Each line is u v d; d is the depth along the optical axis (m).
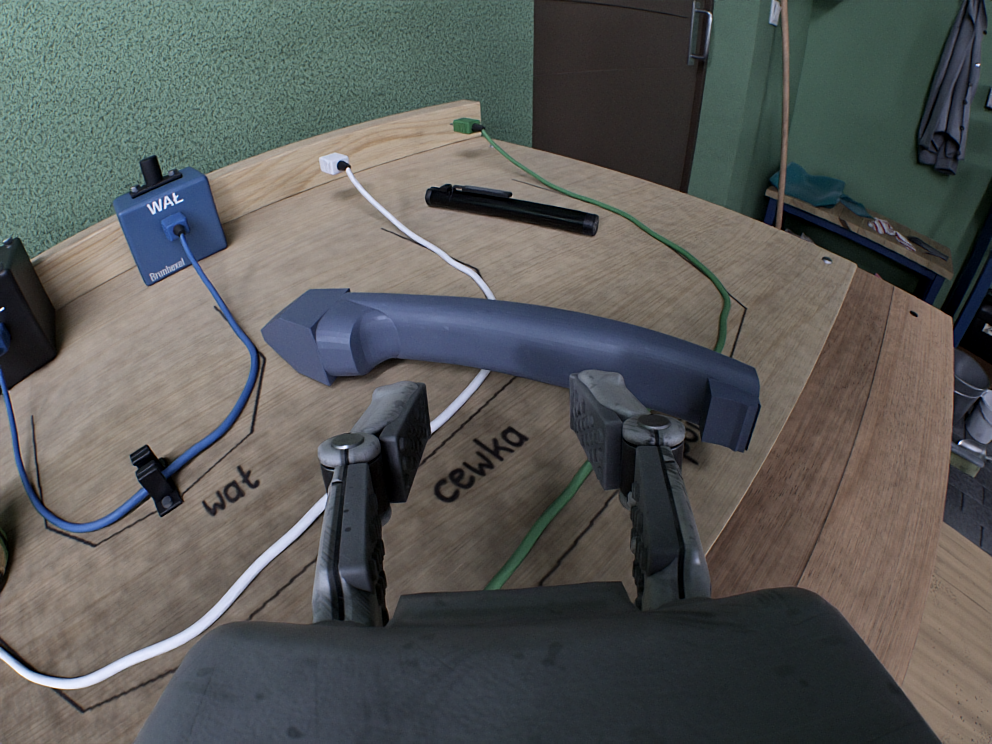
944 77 1.078
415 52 0.479
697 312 0.263
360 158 0.451
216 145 0.378
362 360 0.204
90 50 0.242
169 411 0.206
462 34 0.507
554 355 0.180
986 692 0.144
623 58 1.001
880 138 1.495
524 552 0.154
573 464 0.185
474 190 0.349
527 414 0.205
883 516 0.169
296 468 0.183
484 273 0.294
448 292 0.278
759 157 1.589
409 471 0.099
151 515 0.162
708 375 0.151
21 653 0.106
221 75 0.344
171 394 0.215
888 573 0.149
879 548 0.158
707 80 1.299
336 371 0.205
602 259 0.307
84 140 0.280
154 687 0.111
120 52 0.263
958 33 0.953
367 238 0.336
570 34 0.844
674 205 0.385
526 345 0.184
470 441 0.195
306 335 0.197
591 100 0.994
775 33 1.207
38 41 0.202
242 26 0.331
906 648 0.124
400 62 0.473
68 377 0.226
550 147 0.978
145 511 0.163
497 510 0.170
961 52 0.967
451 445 0.193
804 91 1.635
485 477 0.181
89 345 0.250
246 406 0.209
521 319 0.184
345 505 0.066
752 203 1.767
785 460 0.197
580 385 0.114
